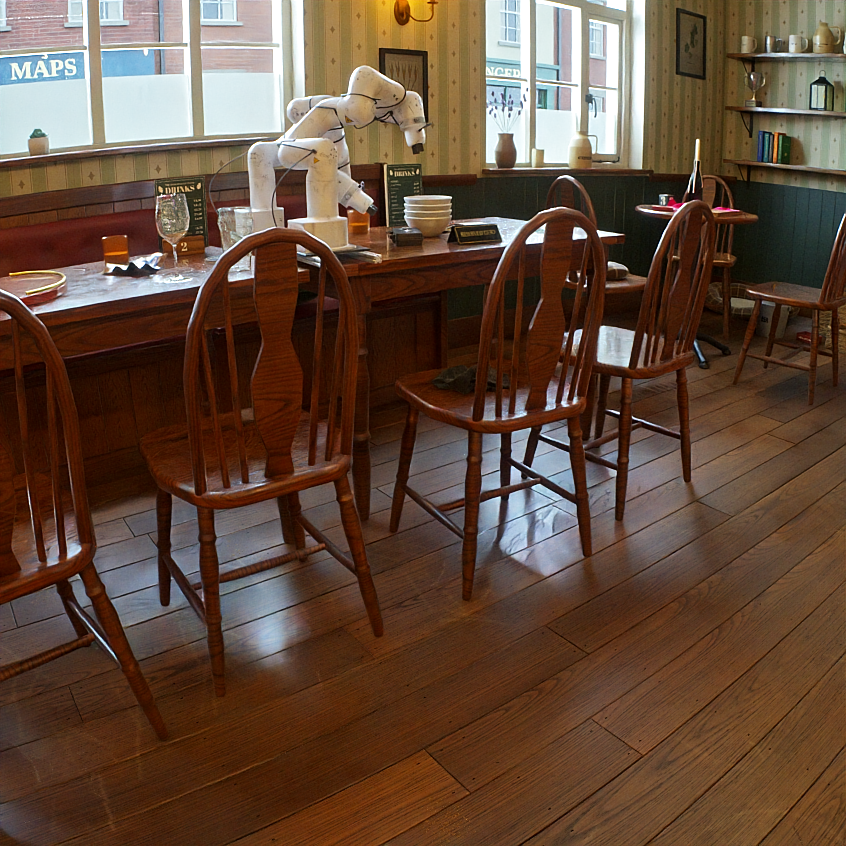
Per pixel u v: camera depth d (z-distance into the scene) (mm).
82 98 2513
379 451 2557
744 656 1467
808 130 4165
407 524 2073
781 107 4274
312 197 1796
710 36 4351
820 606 1611
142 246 2600
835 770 1131
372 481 2335
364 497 2062
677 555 1874
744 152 4598
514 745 1275
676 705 1346
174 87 2712
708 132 4591
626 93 4173
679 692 1381
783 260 4567
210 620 1353
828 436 2604
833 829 1008
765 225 4615
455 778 1205
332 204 1808
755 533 1958
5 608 1647
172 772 1201
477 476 1651
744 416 2818
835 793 1080
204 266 1821
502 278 1452
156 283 1619
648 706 1350
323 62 2905
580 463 1797
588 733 1293
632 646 1531
